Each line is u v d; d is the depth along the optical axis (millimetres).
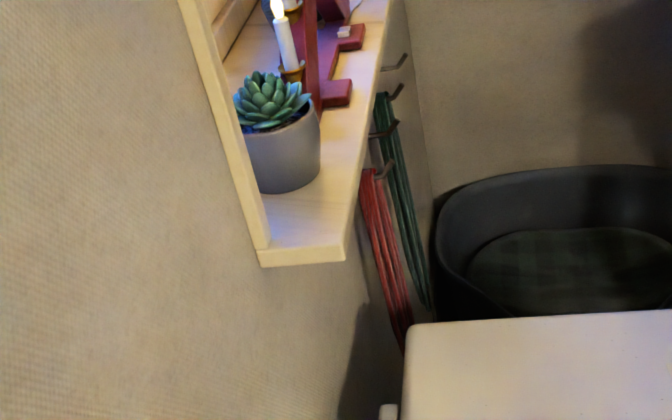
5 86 343
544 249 2153
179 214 508
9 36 349
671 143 2150
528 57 2058
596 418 710
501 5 1991
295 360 740
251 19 1131
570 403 729
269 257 651
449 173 2275
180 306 497
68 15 399
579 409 722
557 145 2189
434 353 812
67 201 381
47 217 364
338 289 949
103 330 403
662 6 1952
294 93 686
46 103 372
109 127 428
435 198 2328
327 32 989
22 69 356
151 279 460
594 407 721
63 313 369
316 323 830
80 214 391
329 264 914
